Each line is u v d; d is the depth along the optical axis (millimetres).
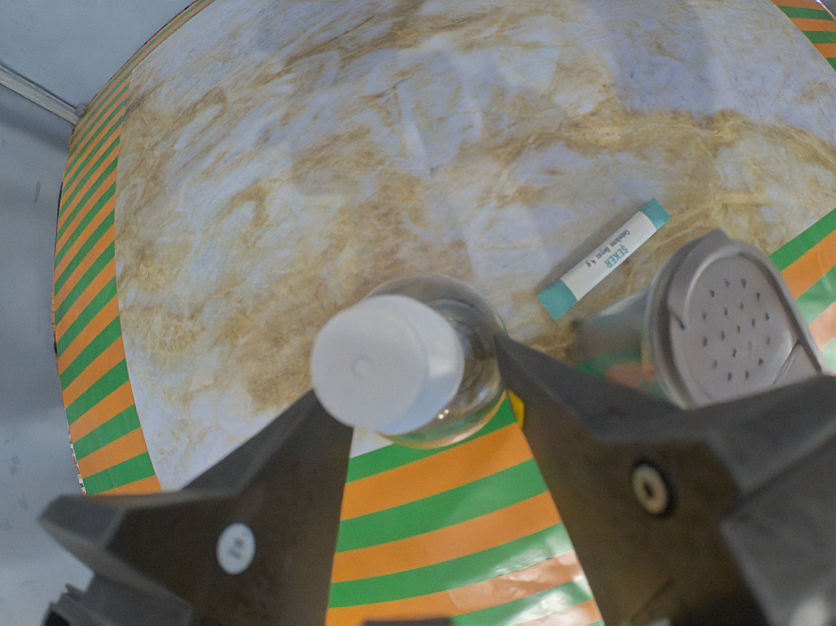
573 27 189
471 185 192
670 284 66
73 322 275
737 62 156
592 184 177
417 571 175
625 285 168
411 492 181
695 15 167
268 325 209
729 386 63
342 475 81
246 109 240
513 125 190
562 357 172
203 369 218
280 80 236
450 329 80
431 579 173
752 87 153
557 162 183
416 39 214
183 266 233
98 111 337
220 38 273
